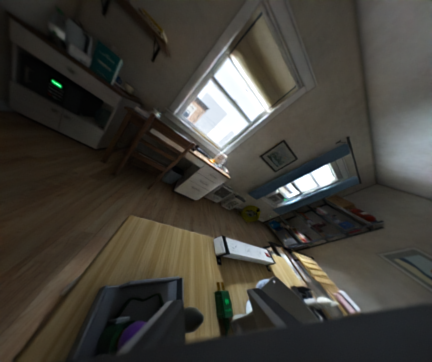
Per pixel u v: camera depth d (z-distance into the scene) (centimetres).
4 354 35.3
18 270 47.1
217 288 22.5
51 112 99.0
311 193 265.8
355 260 213.4
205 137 161.0
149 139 157.8
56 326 10.5
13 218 56.5
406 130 142.9
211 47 105.8
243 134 165.5
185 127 149.6
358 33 106.6
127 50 103.4
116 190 106.4
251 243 195.4
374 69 118.8
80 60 85.2
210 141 165.2
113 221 84.3
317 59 116.4
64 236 62.7
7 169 69.2
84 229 70.3
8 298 41.8
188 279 21.0
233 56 112.4
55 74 86.5
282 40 106.1
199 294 20.2
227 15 94.8
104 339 10.2
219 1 90.1
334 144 184.3
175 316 5.0
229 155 183.9
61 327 10.6
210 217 175.7
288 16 96.3
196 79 118.8
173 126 148.9
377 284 184.5
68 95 94.2
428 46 89.5
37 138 96.6
